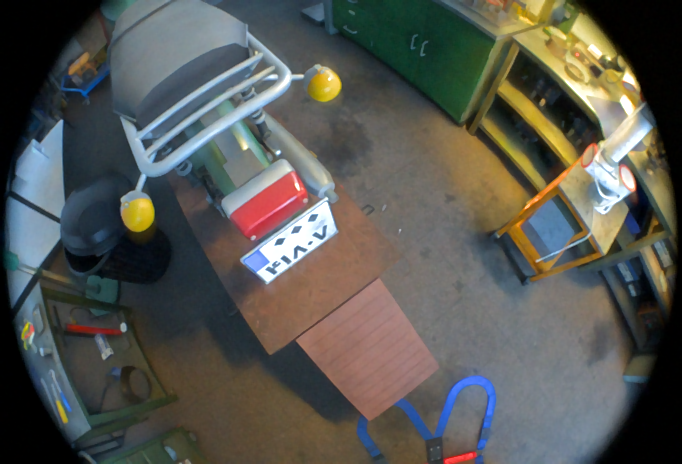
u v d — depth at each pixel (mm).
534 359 1426
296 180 417
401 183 1747
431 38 1411
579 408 1291
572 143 1258
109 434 1284
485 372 1428
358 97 1945
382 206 1709
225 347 1505
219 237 1152
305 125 1883
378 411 1114
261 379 1456
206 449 1324
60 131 1806
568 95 1393
